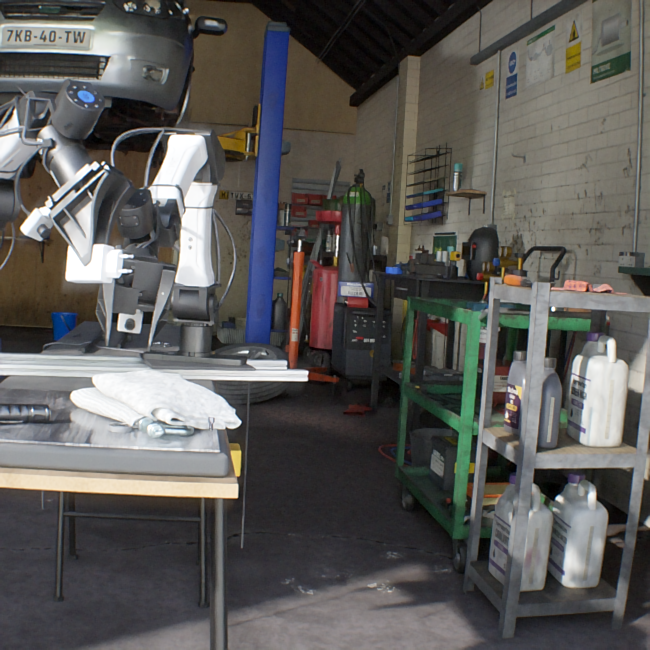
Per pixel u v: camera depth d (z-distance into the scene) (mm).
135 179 9745
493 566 2462
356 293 6748
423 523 3309
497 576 2429
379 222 8506
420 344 4774
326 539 3055
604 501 3715
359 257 7084
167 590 2468
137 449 1041
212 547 1279
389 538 3105
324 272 7709
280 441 4639
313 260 7738
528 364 2219
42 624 2134
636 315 3560
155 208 1410
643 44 3501
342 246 7116
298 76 9954
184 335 1681
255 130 6716
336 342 6805
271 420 5206
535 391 2207
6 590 2326
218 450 1058
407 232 7407
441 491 3293
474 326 2675
